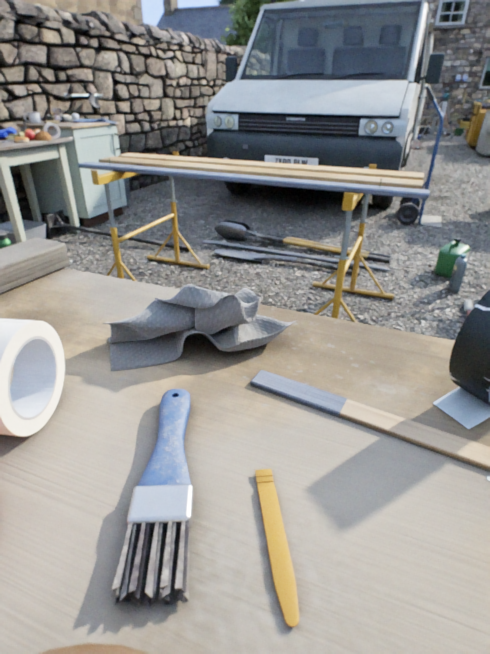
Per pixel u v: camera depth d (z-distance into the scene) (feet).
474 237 11.865
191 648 0.843
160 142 18.049
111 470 1.234
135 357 1.748
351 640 0.858
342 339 1.897
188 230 12.154
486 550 1.030
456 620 0.892
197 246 10.930
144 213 13.771
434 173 21.100
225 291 8.505
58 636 0.859
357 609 0.909
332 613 0.902
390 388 1.587
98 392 1.549
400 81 12.755
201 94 20.419
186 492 1.103
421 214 12.709
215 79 21.785
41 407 1.382
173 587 0.927
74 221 11.601
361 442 1.342
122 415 1.442
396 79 13.064
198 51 19.375
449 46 52.971
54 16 11.976
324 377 1.644
